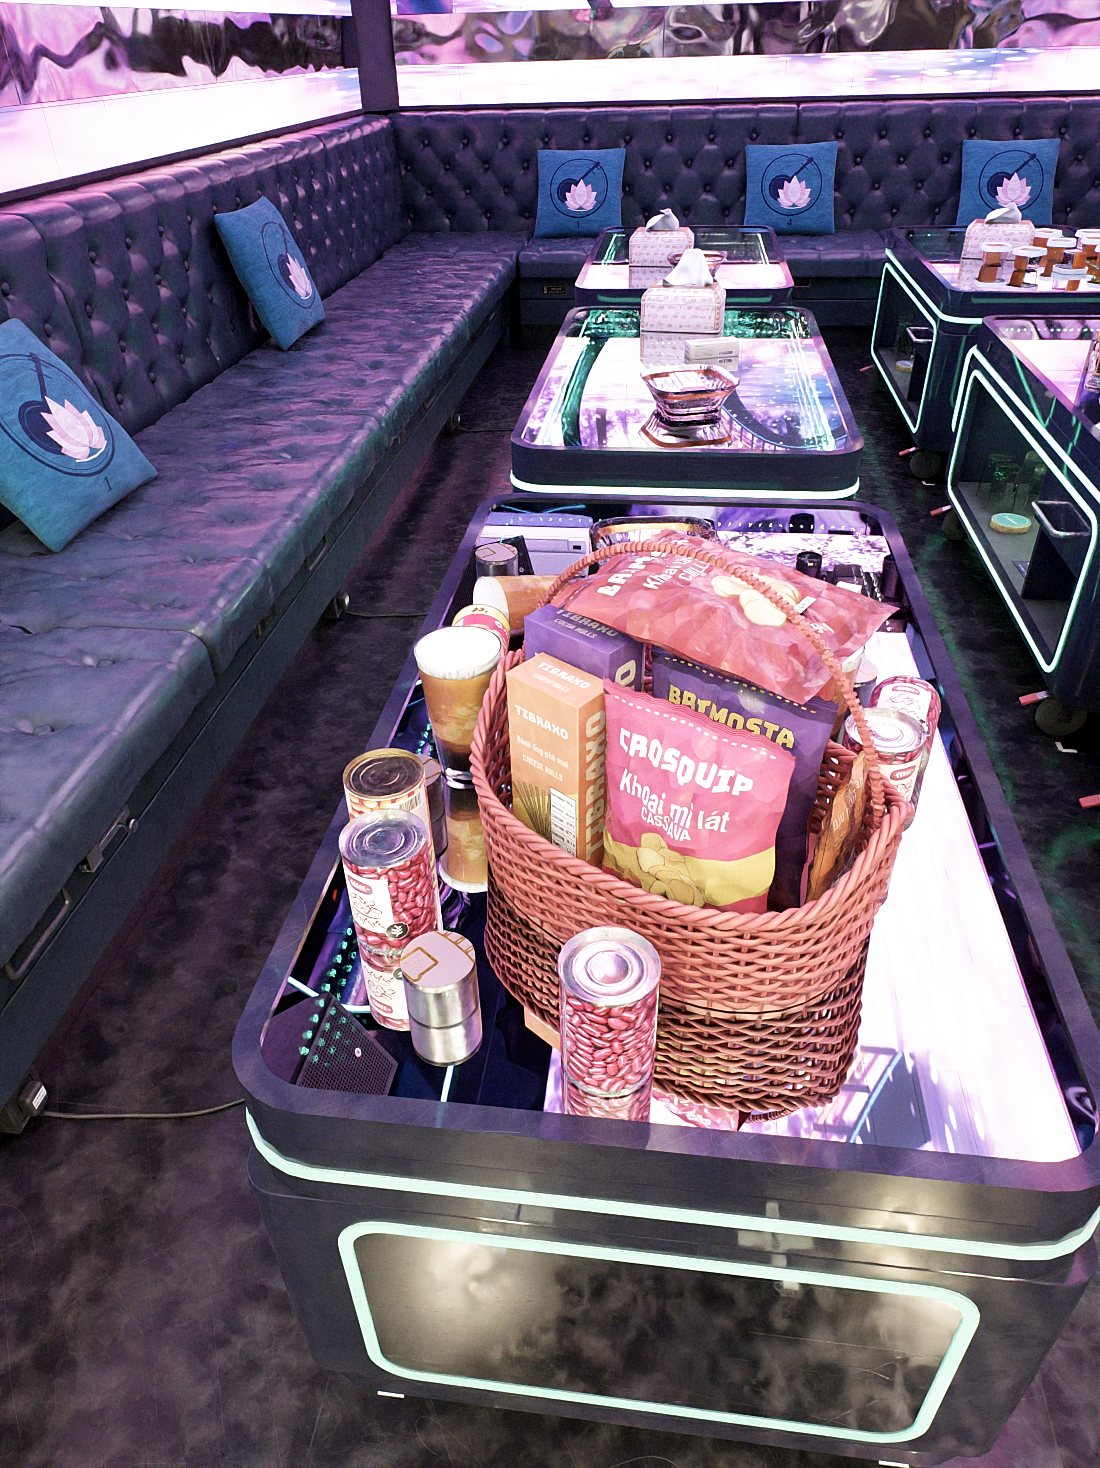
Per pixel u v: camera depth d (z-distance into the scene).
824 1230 0.730
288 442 2.511
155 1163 1.363
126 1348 1.170
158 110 3.084
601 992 0.702
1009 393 2.368
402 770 0.911
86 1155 1.375
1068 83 4.663
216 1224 1.290
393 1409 1.111
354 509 2.645
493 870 0.938
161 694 1.591
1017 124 4.658
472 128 4.950
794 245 4.569
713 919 0.737
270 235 3.248
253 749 2.156
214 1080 1.470
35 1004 1.381
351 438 2.527
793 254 4.469
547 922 0.875
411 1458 1.072
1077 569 1.927
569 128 4.894
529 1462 1.066
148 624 1.750
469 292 3.926
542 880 0.842
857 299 4.581
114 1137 1.397
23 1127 1.394
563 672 0.815
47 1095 1.411
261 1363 1.153
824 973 0.796
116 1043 1.529
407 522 3.146
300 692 2.340
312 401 2.805
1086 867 1.789
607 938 0.743
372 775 0.905
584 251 4.651
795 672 0.728
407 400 2.917
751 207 4.798
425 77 4.986
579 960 0.726
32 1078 1.409
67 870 1.359
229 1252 1.260
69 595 1.841
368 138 4.603
